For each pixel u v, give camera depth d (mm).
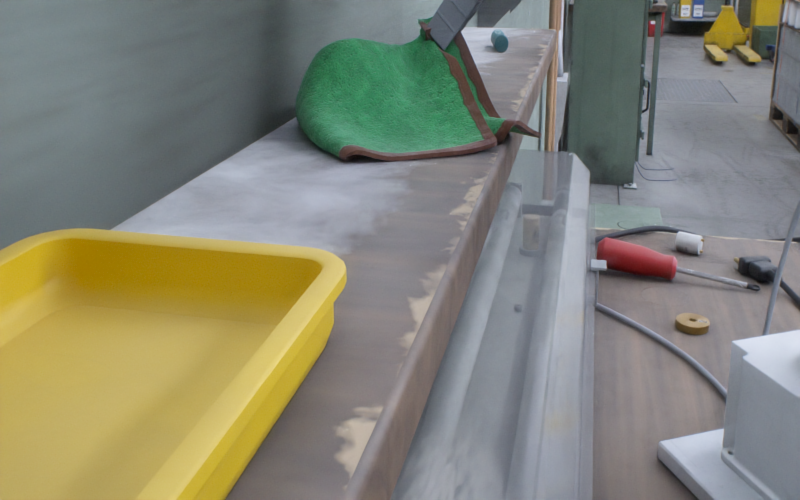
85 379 215
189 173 406
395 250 314
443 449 491
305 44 560
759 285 1051
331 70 470
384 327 253
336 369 229
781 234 4459
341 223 344
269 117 503
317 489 180
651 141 6017
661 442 701
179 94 392
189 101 402
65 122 309
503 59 785
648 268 1062
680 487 671
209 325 244
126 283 259
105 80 333
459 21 491
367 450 193
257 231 335
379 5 747
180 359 225
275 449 194
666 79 9132
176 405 203
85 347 231
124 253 257
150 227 339
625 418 765
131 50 350
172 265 254
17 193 285
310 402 213
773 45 10204
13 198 283
